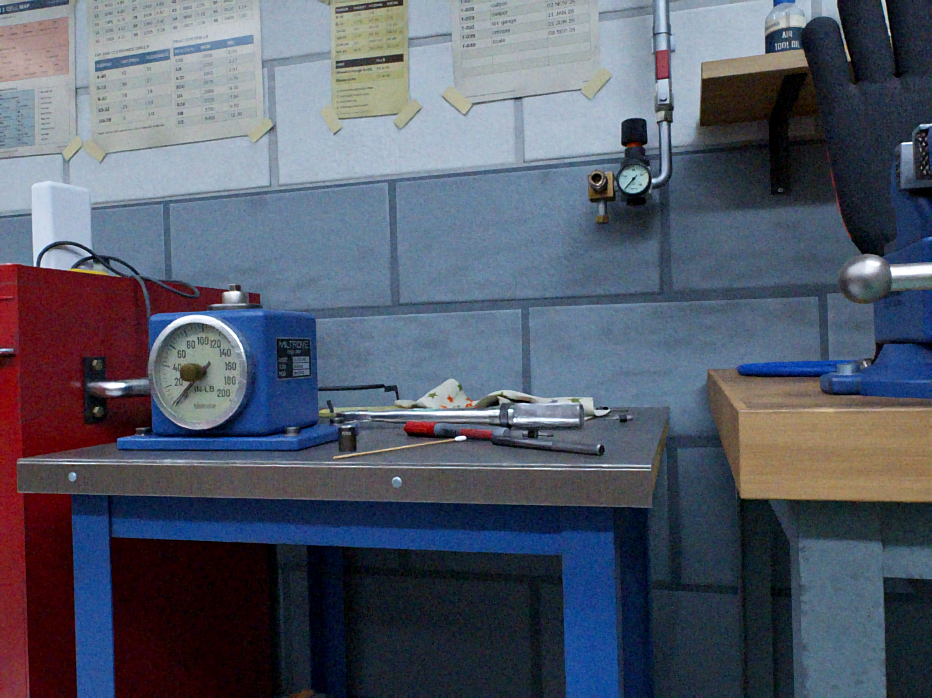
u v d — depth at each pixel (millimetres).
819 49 616
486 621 1166
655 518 1097
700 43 1077
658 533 1096
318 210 1234
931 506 400
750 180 1061
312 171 1236
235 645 1130
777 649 1056
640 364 1102
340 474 616
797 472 386
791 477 387
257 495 635
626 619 1066
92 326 877
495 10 1152
